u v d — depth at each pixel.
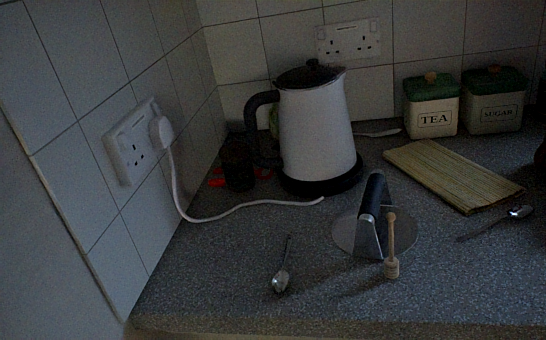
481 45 0.879
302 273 0.610
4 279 0.410
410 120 0.872
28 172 0.448
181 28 0.849
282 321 0.550
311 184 0.769
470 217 0.646
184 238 0.740
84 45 0.542
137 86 0.665
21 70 0.437
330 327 0.538
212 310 0.581
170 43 0.794
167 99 0.767
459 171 0.744
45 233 0.466
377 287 0.561
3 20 0.419
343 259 0.619
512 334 0.485
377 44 0.896
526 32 0.850
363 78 0.965
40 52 0.465
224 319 0.571
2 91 0.412
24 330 0.429
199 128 0.910
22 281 0.431
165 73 0.766
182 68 0.842
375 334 0.530
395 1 0.863
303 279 0.600
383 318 0.517
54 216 0.481
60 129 0.489
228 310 0.576
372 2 0.872
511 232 0.602
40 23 0.468
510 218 0.628
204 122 0.941
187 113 0.852
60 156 0.486
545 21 0.833
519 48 0.869
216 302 0.593
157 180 0.710
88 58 0.548
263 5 0.916
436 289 0.540
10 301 0.415
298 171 0.768
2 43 0.416
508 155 0.774
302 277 0.603
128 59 0.644
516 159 0.758
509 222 0.621
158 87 0.735
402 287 0.553
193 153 0.869
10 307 0.415
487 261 0.564
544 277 0.524
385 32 0.900
